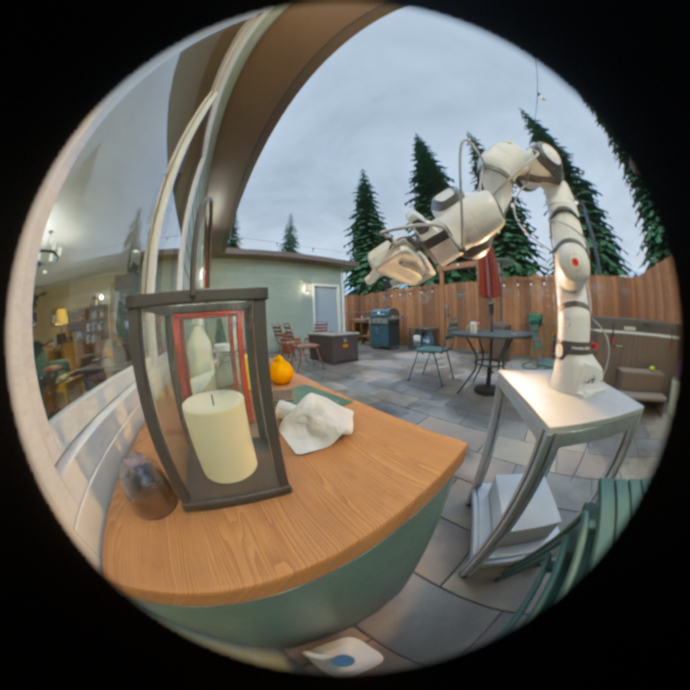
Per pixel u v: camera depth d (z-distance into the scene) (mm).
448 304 4984
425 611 183
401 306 6250
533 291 3116
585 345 279
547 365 1280
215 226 3002
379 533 128
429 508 185
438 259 346
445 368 3336
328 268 6898
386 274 384
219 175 1698
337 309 7268
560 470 570
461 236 292
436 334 5247
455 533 520
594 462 415
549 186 266
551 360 1408
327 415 274
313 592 87
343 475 202
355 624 171
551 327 2845
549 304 2837
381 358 4588
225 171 1661
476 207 266
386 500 158
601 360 1014
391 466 212
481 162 317
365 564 124
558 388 344
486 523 424
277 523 128
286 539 111
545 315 2944
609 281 1478
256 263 5446
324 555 98
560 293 367
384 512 143
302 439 275
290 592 74
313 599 87
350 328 7593
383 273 376
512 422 1289
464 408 1749
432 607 192
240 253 4757
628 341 647
